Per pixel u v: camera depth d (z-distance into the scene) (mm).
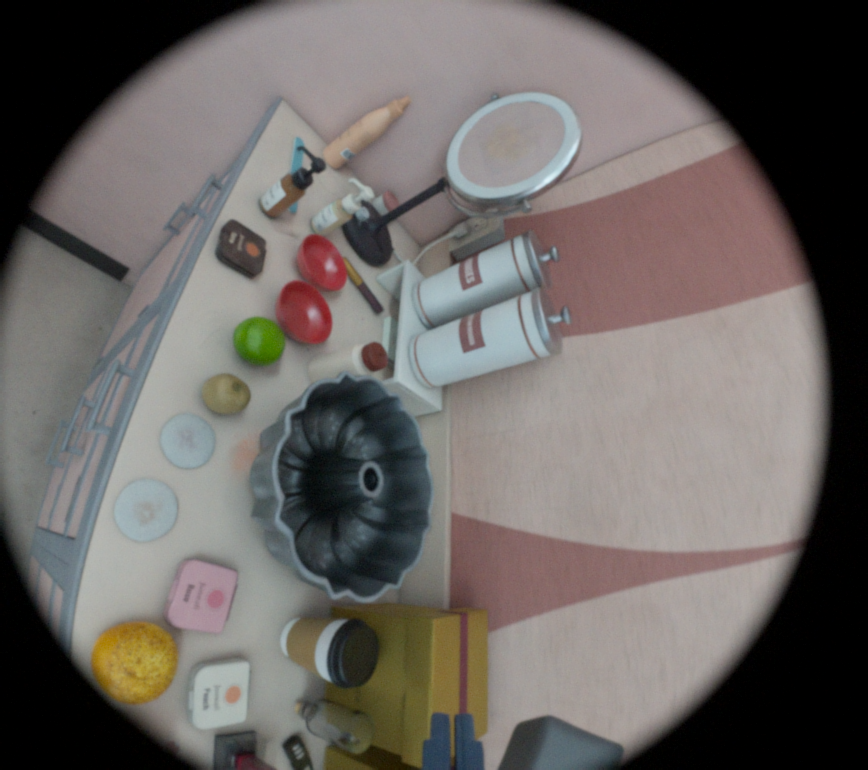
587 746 70
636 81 516
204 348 400
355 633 348
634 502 435
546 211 712
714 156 524
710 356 440
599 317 559
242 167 493
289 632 382
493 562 513
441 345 556
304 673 402
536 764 68
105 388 407
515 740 83
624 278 556
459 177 558
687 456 417
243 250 449
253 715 341
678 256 513
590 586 428
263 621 381
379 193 771
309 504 442
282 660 386
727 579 344
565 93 559
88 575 266
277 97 595
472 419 629
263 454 370
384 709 363
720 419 408
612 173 646
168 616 297
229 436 402
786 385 371
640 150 625
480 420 619
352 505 439
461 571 536
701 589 356
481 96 581
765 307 413
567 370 559
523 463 544
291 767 351
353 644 344
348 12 469
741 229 463
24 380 794
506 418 591
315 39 508
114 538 290
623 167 635
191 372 382
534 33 479
